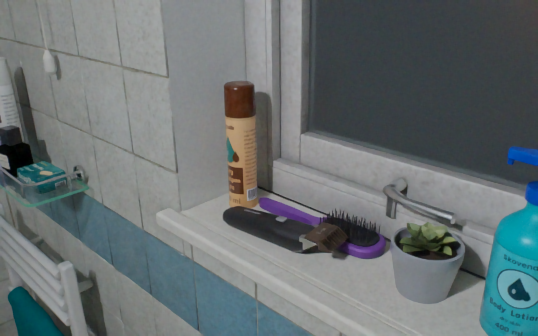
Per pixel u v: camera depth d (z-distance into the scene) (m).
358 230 0.665
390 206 0.676
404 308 0.564
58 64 0.966
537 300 0.469
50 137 1.110
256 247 0.690
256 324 0.735
